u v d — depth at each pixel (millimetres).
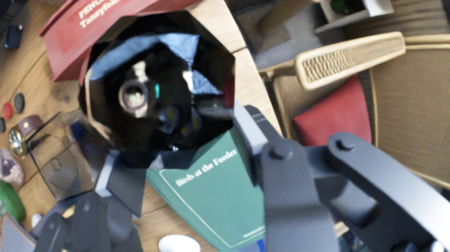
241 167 185
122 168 61
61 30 115
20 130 120
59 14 106
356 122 493
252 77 192
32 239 78
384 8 430
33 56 143
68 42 121
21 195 194
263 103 201
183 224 236
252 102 199
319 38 889
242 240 218
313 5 828
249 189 194
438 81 242
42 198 201
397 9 421
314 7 832
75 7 111
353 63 309
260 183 55
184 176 181
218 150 177
